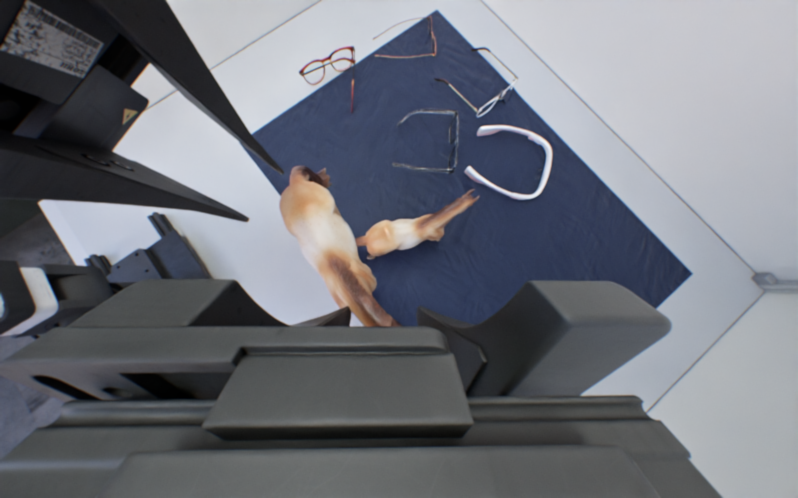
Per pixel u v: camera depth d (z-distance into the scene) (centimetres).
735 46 30.0
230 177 44.3
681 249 43.3
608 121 46.2
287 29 49.2
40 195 7.6
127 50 10.8
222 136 45.5
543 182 42.7
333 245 16.5
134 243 42.2
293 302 41.1
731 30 29.6
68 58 7.6
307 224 16.3
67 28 7.1
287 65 47.9
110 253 41.9
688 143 39.2
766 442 28.6
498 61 48.7
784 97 29.6
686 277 42.5
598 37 39.7
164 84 44.8
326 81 47.5
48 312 23.0
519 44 49.3
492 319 5.2
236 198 43.7
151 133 45.4
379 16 49.9
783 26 26.8
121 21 6.7
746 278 42.7
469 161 45.2
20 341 108.8
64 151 8.3
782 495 25.1
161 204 11.1
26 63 6.8
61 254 114.9
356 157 45.1
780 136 31.6
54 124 8.7
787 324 36.5
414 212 43.6
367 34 49.2
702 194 41.9
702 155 38.7
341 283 14.6
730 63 31.1
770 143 32.6
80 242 42.1
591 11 38.4
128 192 9.8
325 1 50.3
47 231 116.5
